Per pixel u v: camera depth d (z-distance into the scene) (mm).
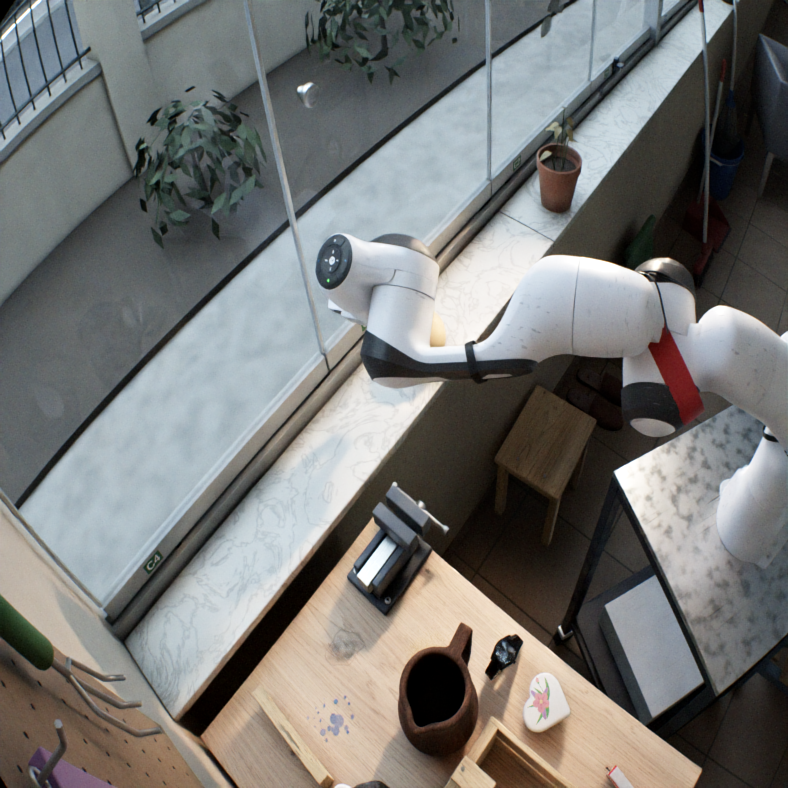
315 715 943
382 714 937
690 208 2792
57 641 567
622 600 1574
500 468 1915
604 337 718
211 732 931
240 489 1091
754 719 1578
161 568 1000
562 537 2042
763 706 1594
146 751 540
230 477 1073
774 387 708
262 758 905
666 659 1464
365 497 1330
